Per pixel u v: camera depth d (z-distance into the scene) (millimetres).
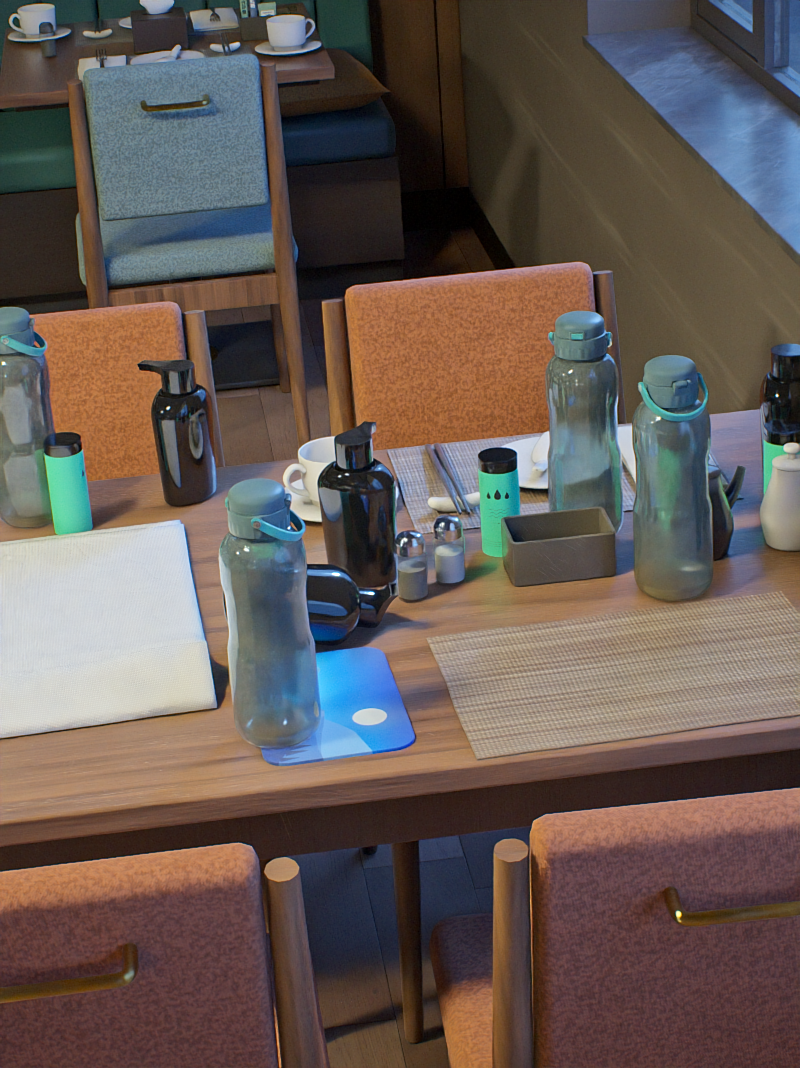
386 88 6154
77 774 2184
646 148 4037
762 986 1921
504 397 3131
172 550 2621
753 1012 1937
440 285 3098
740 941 1890
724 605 2421
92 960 1827
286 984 1874
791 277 3211
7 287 5654
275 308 5134
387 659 2360
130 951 1814
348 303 3092
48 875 1802
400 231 5730
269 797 2141
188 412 2706
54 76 4920
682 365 2352
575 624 2402
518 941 1865
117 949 1825
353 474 2463
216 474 2840
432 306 3099
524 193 5383
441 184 6279
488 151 5865
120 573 2574
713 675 2281
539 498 2707
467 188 6292
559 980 1892
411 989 2972
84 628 2457
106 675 2303
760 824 1826
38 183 5539
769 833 1829
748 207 3352
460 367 3115
